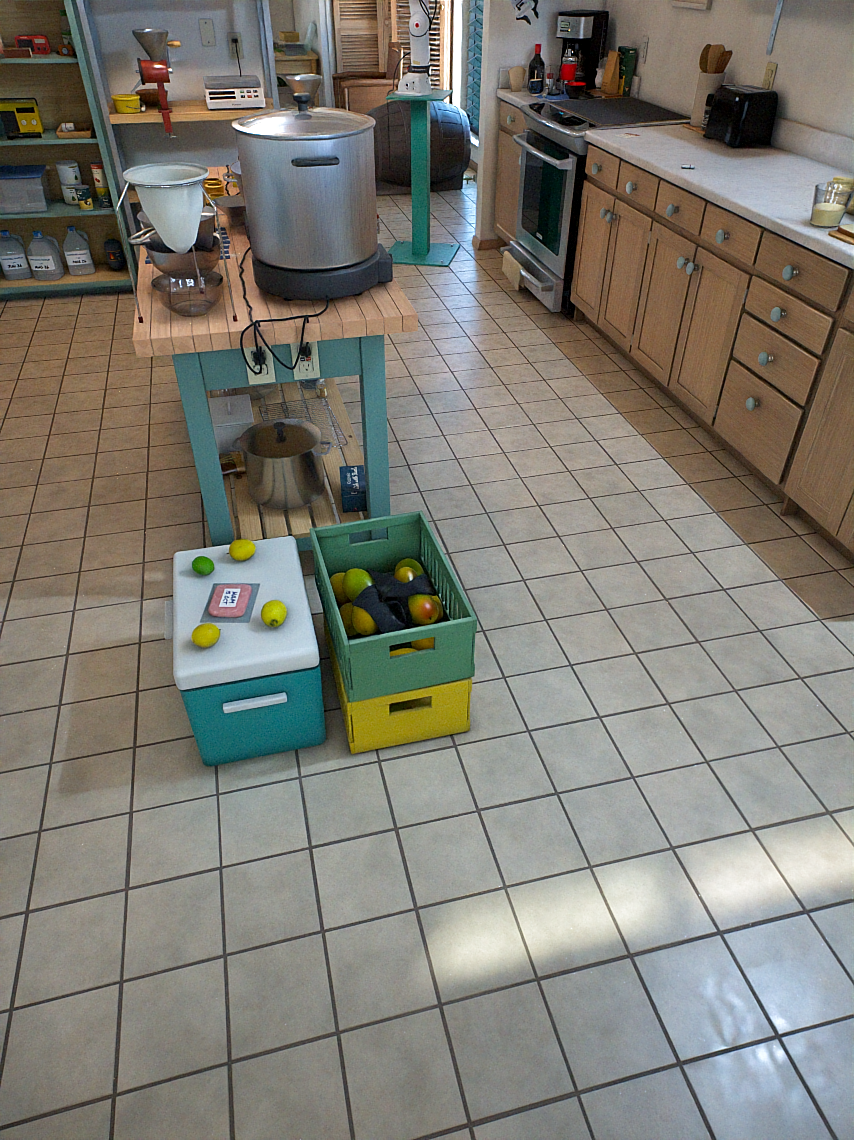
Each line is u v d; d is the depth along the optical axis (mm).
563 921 1710
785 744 2085
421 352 4076
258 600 2002
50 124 4433
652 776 2003
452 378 3832
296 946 1671
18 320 4411
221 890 1771
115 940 1685
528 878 1787
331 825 1895
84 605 2529
